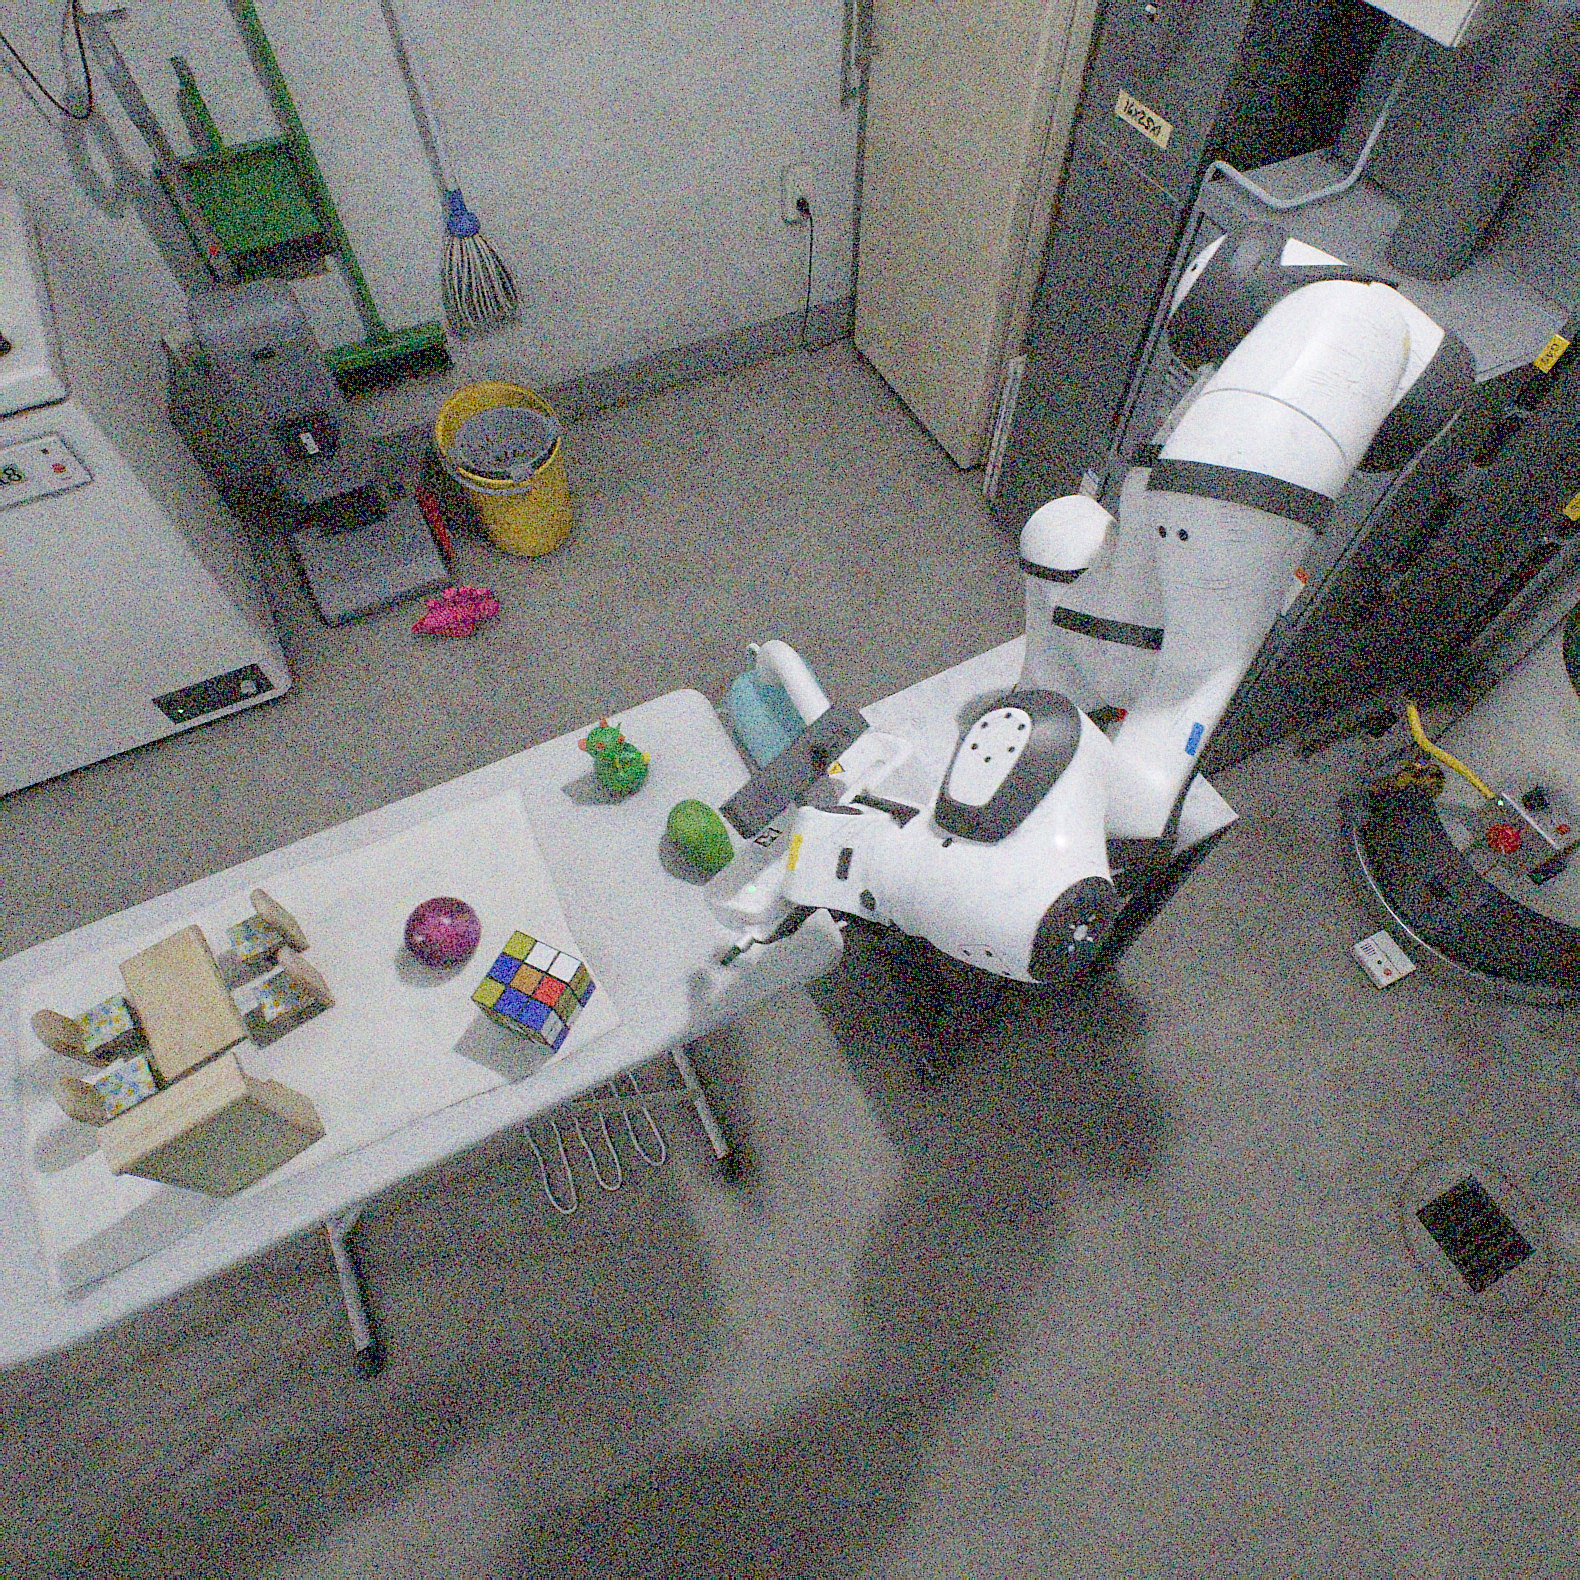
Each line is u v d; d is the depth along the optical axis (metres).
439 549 2.397
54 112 1.689
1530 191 1.282
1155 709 0.674
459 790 1.033
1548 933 1.684
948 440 2.509
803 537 2.435
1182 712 0.659
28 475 1.519
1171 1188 1.660
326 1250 1.594
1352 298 0.580
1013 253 2.021
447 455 2.202
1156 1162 1.682
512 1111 0.864
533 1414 1.482
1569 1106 1.740
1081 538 0.972
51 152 1.728
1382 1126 1.718
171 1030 0.835
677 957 0.940
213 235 1.790
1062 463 2.123
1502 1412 1.500
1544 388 1.217
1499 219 1.328
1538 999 1.808
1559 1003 1.838
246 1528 1.407
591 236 2.298
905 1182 1.659
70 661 1.821
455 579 2.347
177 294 1.992
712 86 2.162
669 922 0.959
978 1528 1.418
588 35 1.974
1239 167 1.553
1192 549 0.612
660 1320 1.549
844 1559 1.397
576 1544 1.402
